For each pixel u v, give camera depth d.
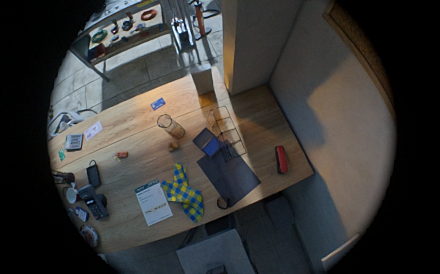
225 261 0.754
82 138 0.864
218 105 0.899
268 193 0.767
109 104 1.927
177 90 0.932
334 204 0.712
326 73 0.493
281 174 0.790
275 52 0.666
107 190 0.786
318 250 1.079
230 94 0.914
